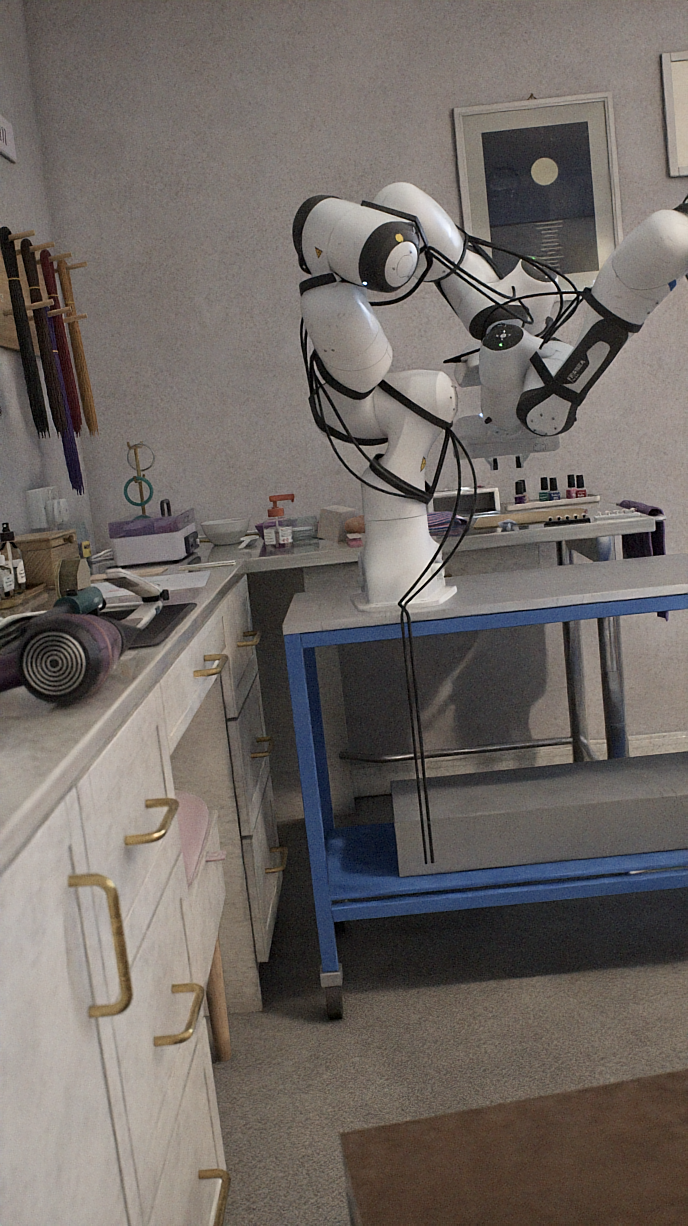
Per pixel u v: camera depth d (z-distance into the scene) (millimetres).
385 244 1696
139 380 3068
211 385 3068
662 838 2021
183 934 1346
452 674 3178
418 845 2028
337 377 1898
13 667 1151
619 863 1996
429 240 1821
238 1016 2063
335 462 3094
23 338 2371
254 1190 1573
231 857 2031
